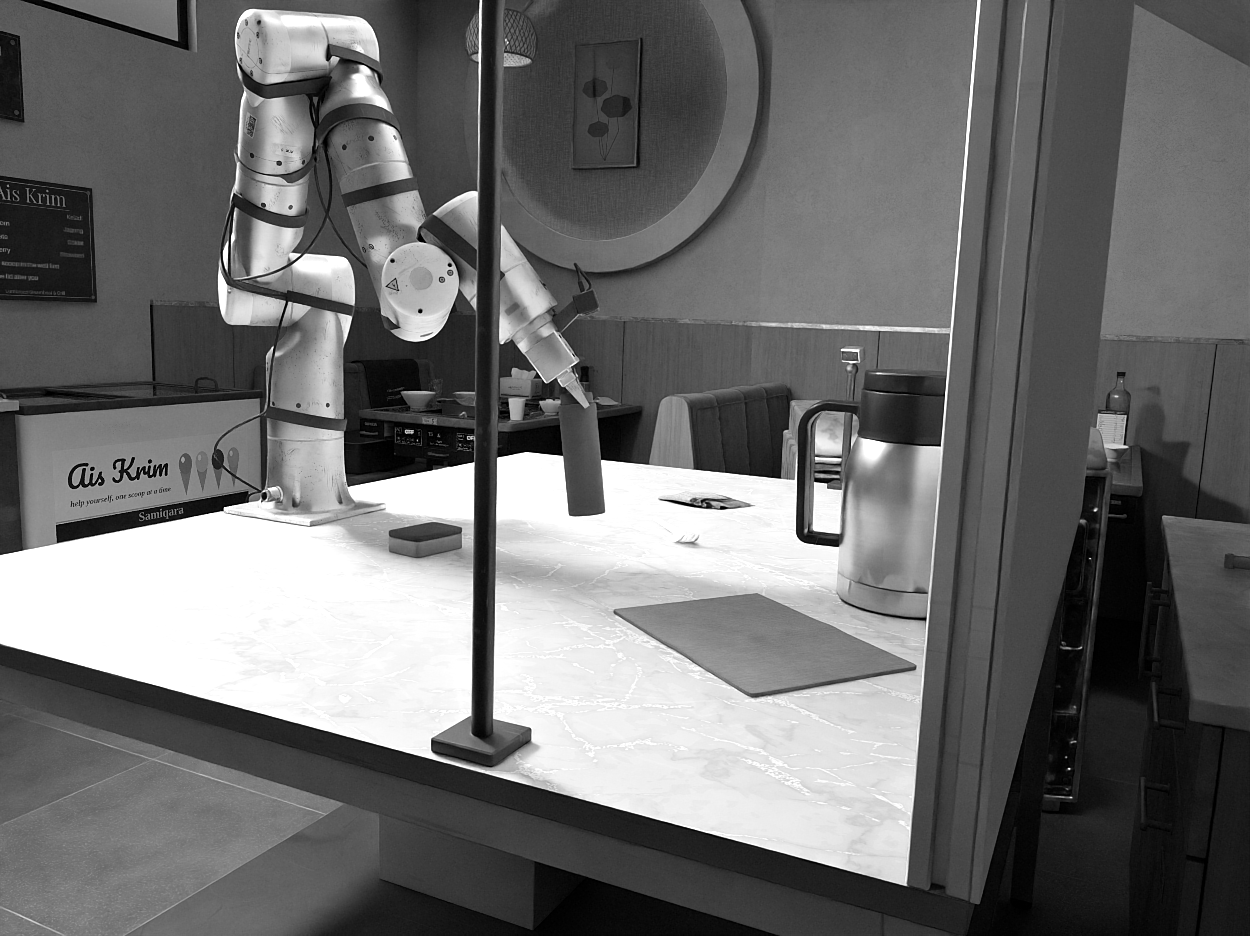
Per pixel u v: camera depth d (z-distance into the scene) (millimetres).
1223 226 3990
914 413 1213
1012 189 570
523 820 785
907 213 4509
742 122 4798
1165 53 4005
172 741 952
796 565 1489
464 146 5570
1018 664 737
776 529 1741
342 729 854
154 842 2270
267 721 879
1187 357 4081
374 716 884
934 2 4354
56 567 1330
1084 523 2449
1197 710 1029
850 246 4636
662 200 5095
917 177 4472
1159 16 3986
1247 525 1995
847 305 4675
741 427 4194
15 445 3130
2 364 3729
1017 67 570
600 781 776
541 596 1277
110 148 4030
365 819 1938
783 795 764
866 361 4647
